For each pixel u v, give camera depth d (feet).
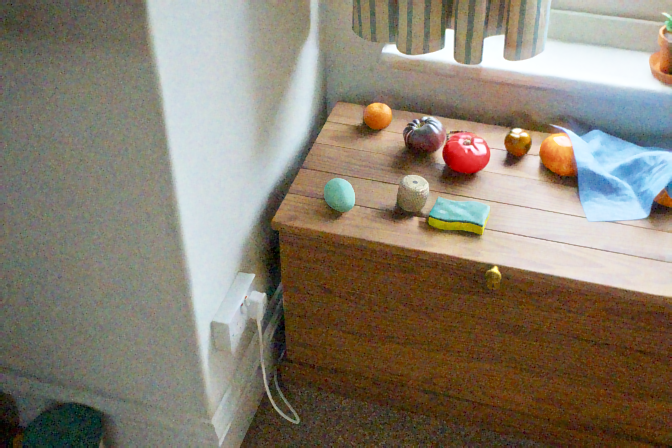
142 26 4.101
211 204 5.234
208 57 4.799
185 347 5.532
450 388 6.427
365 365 6.538
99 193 4.884
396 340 6.273
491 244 5.644
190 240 5.023
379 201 5.981
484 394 6.362
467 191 6.057
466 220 5.690
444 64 6.627
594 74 6.443
